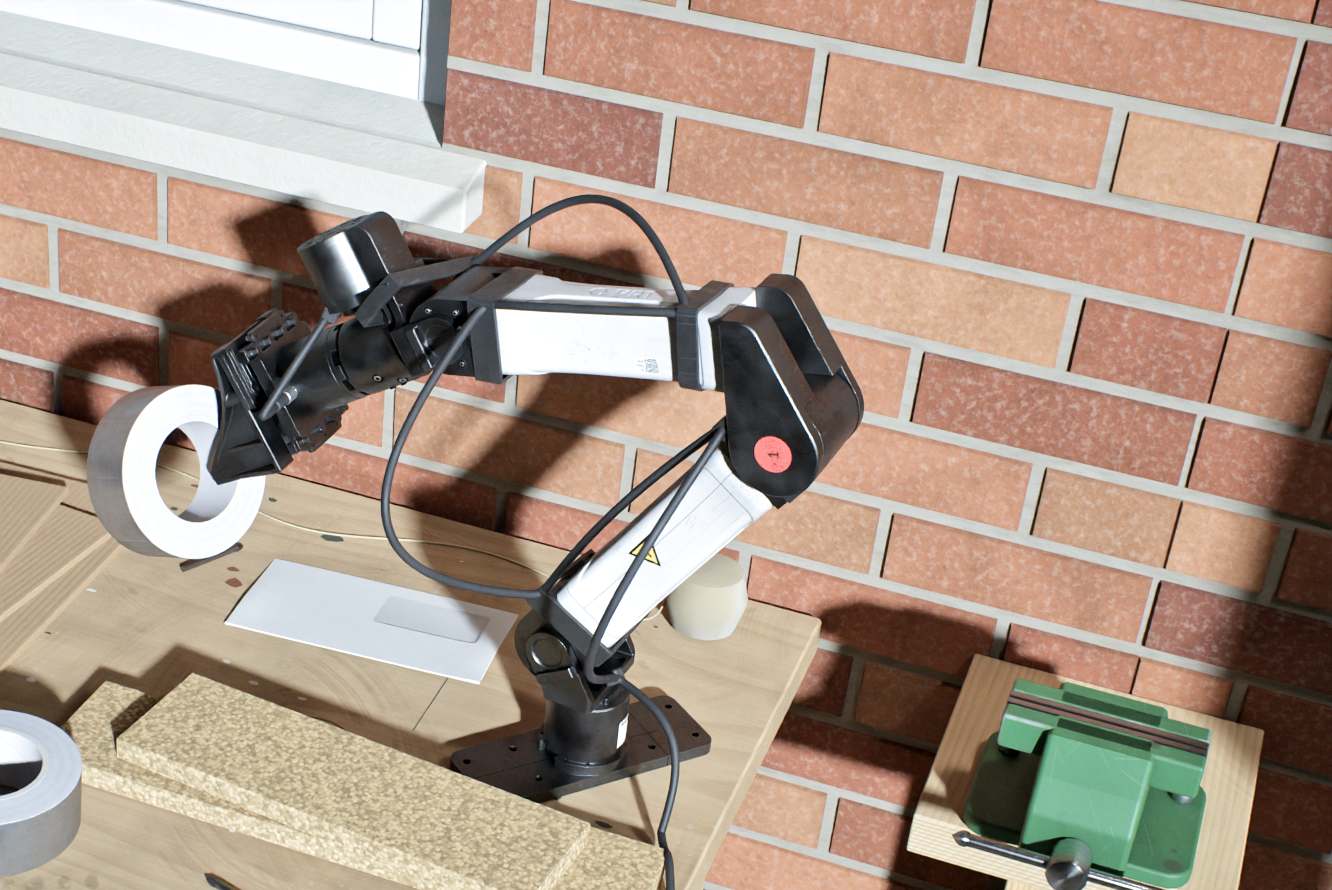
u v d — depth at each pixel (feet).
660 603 6.317
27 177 6.620
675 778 5.364
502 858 5.149
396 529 6.543
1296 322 5.467
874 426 6.021
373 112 6.233
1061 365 5.751
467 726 5.762
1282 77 5.205
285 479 6.734
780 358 4.778
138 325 6.736
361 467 6.687
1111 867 5.250
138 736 5.431
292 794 5.288
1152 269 5.532
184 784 5.383
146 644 5.961
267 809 5.285
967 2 5.383
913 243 5.724
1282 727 6.004
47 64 6.419
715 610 6.084
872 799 6.613
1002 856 5.254
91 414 6.962
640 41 5.728
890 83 5.544
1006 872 5.578
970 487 5.996
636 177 5.914
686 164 5.845
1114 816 5.205
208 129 6.178
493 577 6.365
